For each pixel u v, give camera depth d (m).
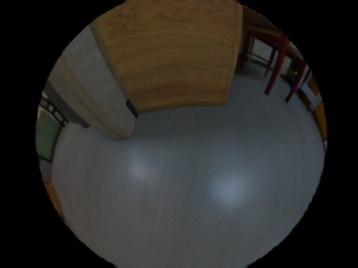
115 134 0.258
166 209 0.181
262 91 0.376
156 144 0.273
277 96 0.358
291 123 0.244
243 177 0.197
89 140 0.323
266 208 0.124
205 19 0.062
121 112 0.239
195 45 0.131
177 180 0.219
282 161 0.181
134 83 0.216
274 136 0.234
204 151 0.248
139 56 0.143
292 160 0.164
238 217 0.141
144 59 0.155
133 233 0.132
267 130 0.251
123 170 0.240
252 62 0.772
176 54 0.154
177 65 0.184
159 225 0.156
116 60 0.131
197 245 0.111
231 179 0.201
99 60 0.098
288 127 0.238
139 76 0.198
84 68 0.066
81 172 0.235
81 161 0.265
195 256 0.082
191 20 0.068
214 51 0.141
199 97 0.291
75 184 0.197
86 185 0.205
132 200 0.194
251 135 0.252
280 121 0.261
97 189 0.203
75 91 0.077
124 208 0.178
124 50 0.115
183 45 0.132
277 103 0.322
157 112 0.336
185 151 0.254
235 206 0.161
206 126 0.286
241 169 0.209
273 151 0.209
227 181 0.201
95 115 0.164
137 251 0.084
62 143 0.403
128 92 0.241
